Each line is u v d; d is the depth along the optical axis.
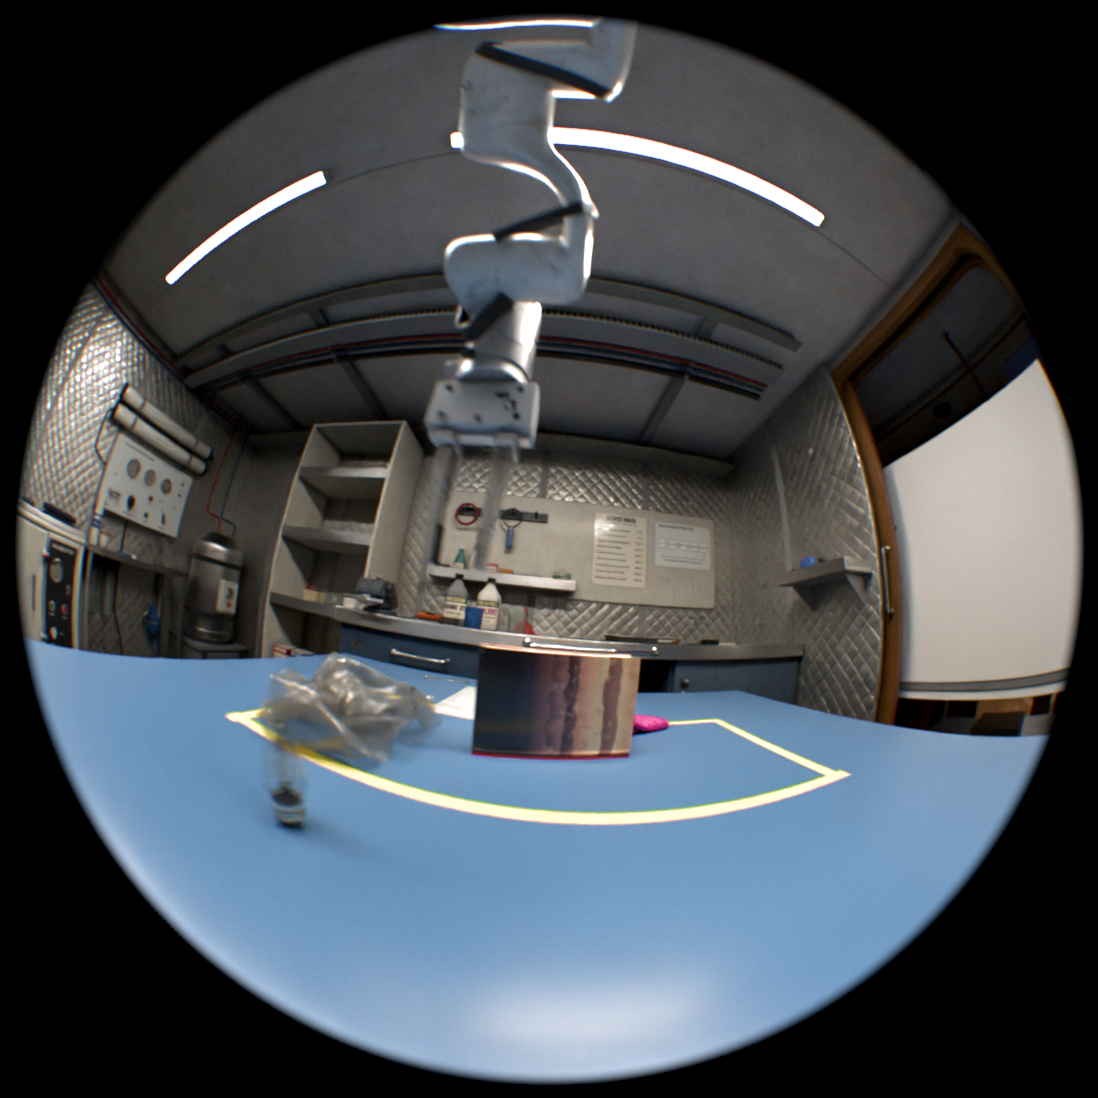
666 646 1.066
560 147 0.402
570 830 0.216
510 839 0.196
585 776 0.336
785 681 1.063
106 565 0.520
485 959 0.068
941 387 0.618
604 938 0.088
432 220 0.642
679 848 0.178
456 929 0.088
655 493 1.880
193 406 1.112
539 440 1.798
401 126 0.259
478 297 0.255
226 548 1.384
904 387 0.808
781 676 1.068
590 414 1.711
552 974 0.060
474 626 1.202
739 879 0.121
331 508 1.777
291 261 0.641
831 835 0.128
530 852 0.180
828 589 0.991
